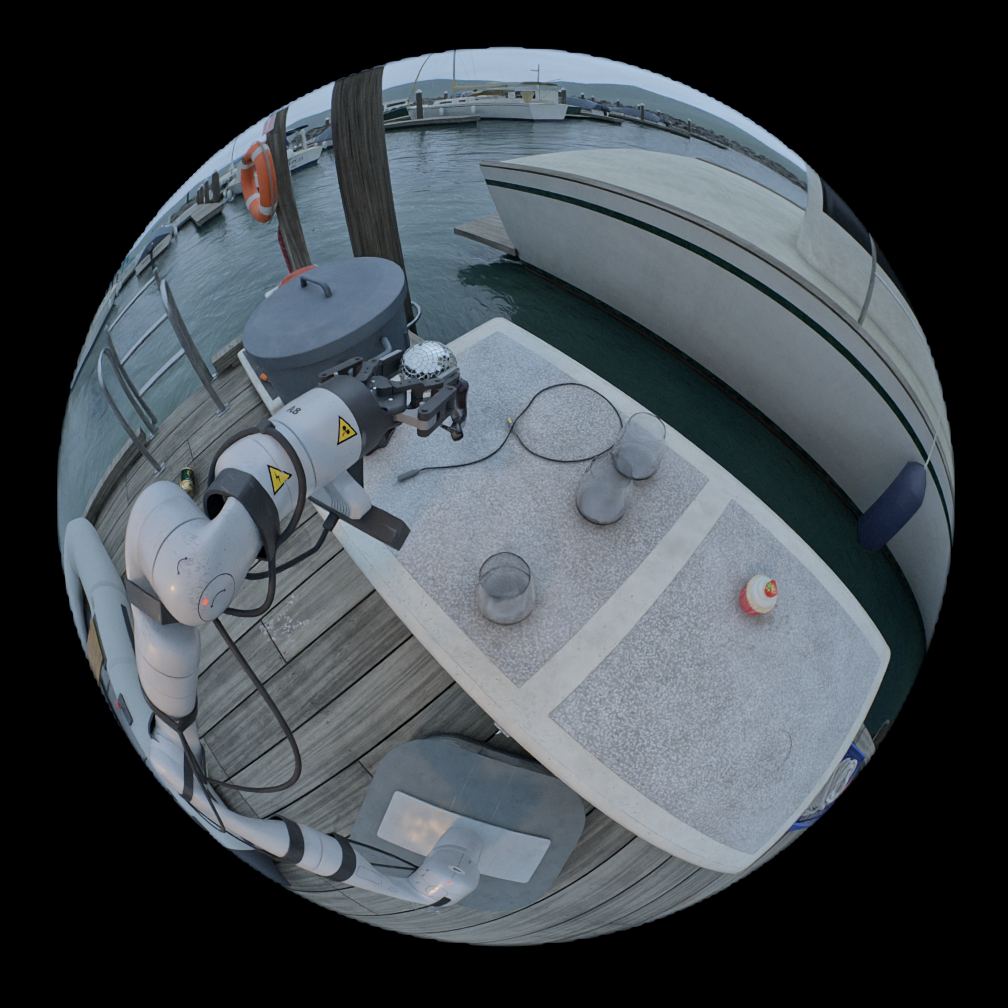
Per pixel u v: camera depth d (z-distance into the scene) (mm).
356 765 956
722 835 384
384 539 390
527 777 716
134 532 175
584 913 623
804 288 1040
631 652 577
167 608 177
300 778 908
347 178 1264
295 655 1125
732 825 392
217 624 234
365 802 670
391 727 1026
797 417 1692
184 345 1264
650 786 464
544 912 646
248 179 1110
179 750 231
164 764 179
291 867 655
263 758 925
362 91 767
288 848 243
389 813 653
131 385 1338
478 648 589
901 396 842
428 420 350
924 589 1105
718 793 438
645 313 2183
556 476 735
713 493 714
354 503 342
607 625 601
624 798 458
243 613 254
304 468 273
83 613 954
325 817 842
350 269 941
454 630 603
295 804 851
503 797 692
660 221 1394
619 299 2274
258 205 1215
